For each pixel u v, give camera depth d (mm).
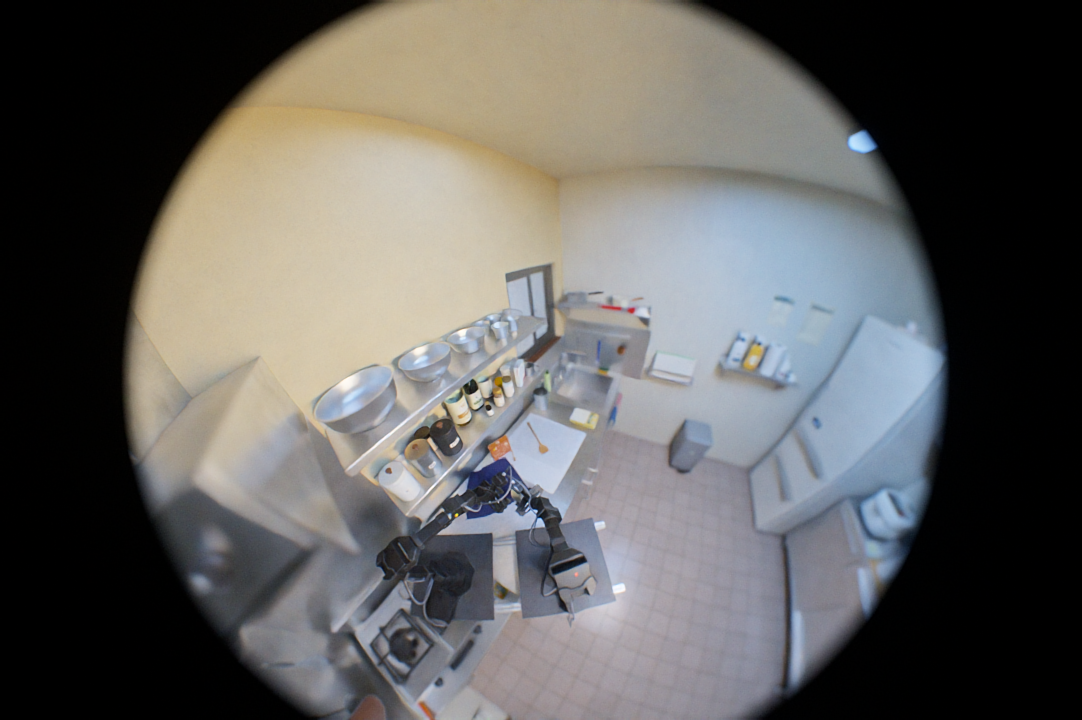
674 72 203
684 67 178
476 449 1170
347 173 326
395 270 561
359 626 499
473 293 886
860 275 453
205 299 161
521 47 182
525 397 1556
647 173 910
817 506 663
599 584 609
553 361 1859
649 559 1160
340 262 411
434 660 414
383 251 506
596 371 1925
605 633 807
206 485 51
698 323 1269
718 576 913
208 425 87
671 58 164
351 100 204
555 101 386
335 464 500
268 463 130
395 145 385
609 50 180
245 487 78
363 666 338
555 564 421
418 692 294
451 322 825
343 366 495
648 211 1050
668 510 1443
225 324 210
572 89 328
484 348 790
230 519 62
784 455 1054
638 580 1055
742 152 462
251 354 273
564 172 1056
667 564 1098
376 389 555
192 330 148
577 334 1880
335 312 441
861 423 463
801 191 484
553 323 1756
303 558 116
